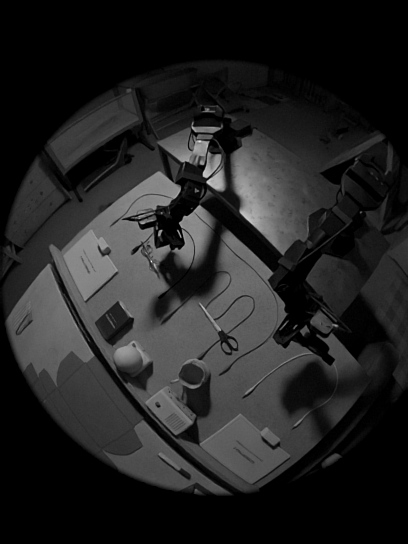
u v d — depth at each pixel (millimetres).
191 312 663
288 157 886
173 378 598
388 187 320
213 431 540
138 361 540
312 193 812
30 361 592
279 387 583
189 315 660
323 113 2299
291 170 855
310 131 2074
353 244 724
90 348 631
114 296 682
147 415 556
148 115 1992
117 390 577
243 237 1575
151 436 530
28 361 591
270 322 649
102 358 611
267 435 503
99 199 1747
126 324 638
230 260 717
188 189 520
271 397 573
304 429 529
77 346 624
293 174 847
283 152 898
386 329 1314
